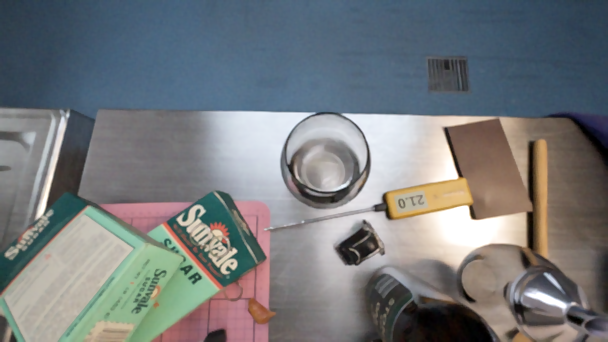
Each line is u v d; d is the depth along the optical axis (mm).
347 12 1416
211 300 259
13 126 308
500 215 273
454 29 1385
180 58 1357
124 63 1353
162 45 1376
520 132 300
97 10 1433
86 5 1442
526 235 273
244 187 288
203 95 1305
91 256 178
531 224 276
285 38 1380
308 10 1421
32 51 1375
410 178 289
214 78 1327
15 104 1303
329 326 255
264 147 299
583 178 287
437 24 1394
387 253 270
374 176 290
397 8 1420
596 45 1356
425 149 297
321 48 1364
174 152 298
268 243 271
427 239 273
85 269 171
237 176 291
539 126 302
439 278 264
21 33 1403
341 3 1430
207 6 1433
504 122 304
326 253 271
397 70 1330
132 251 170
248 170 292
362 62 1342
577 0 1424
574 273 264
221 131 304
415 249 271
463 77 1320
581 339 169
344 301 260
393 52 1355
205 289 221
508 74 1320
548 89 1298
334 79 1321
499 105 1280
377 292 218
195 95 1306
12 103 1304
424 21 1399
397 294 186
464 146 291
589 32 1375
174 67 1344
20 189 290
